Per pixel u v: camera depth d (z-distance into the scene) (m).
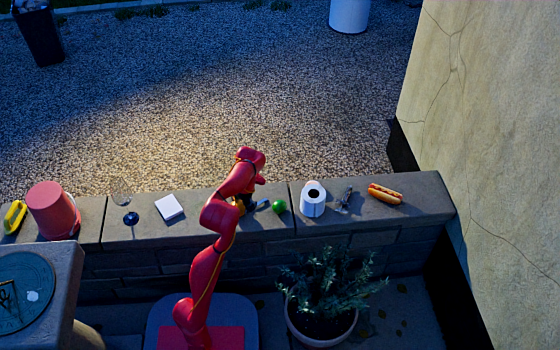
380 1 4.132
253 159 1.470
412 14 3.971
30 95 3.050
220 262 1.302
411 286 2.187
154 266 1.901
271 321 2.053
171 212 1.760
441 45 1.827
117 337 1.872
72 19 3.840
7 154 2.632
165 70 3.254
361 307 1.505
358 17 3.533
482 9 1.475
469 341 1.760
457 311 1.864
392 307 2.108
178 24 3.742
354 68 3.311
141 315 2.050
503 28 1.366
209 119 2.873
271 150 2.687
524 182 1.339
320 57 3.402
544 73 1.192
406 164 2.375
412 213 1.802
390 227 1.883
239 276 2.051
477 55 1.548
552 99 1.170
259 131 2.802
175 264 1.911
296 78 3.201
